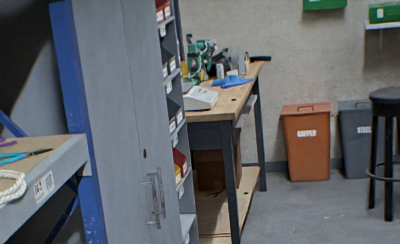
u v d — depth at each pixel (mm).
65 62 1889
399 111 4820
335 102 6009
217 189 5384
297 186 5876
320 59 5915
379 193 5550
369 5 5616
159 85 2841
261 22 5886
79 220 2170
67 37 1868
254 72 5112
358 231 4940
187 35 5266
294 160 5906
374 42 5816
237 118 4417
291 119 5788
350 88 5956
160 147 2820
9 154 1789
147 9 2713
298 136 5830
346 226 5038
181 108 3976
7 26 2013
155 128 2758
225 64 4985
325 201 5511
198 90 4337
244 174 5655
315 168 5907
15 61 2042
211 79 5039
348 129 5757
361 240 4802
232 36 5953
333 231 4983
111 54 2280
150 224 2639
